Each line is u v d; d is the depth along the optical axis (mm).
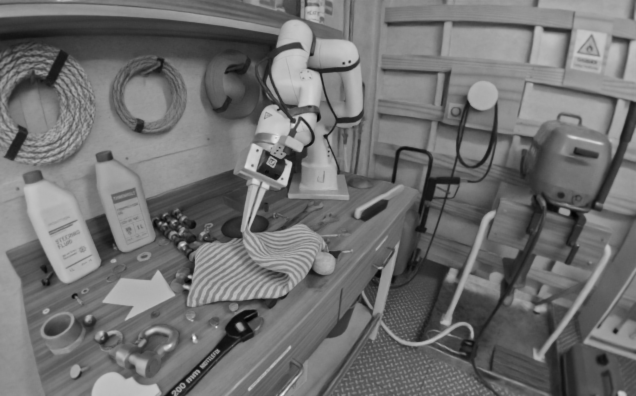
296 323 405
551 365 1008
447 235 1833
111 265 504
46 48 347
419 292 1580
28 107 393
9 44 332
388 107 1706
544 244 925
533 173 913
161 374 307
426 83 1584
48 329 313
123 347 303
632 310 940
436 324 1335
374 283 1613
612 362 785
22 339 446
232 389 301
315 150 831
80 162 507
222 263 480
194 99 706
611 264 1079
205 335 374
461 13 1247
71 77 402
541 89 1202
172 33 547
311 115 528
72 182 504
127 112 548
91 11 316
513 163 1368
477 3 1239
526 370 989
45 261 468
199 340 365
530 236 874
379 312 1177
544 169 848
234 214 735
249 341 370
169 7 412
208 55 698
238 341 359
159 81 610
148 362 292
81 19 327
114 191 488
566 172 785
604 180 714
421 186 1770
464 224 1730
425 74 1567
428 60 1451
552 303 1315
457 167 1563
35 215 364
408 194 888
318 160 842
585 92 1064
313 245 504
